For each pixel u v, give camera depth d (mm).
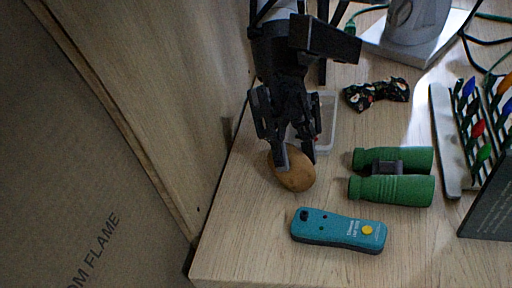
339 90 653
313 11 829
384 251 440
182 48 416
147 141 350
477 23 743
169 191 413
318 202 493
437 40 695
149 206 397
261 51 406
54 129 276
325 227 435
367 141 565
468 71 664
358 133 578
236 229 470
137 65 333
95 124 311
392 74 676
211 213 488
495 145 524
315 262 434
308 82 672
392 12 706
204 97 478
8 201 245
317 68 683
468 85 537
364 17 802
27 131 259
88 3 291
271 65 407
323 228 433
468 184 486
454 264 425
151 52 356
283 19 391
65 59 293
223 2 548
